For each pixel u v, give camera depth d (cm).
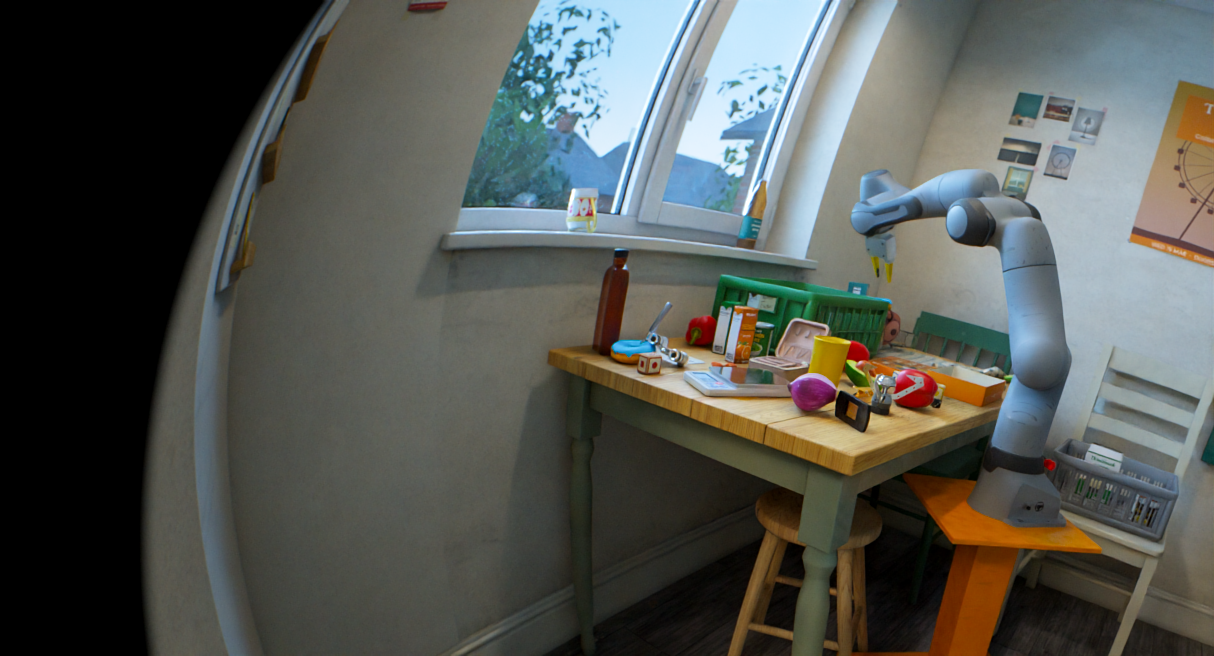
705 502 167.7
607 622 133.5
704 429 92.0
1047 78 181.7
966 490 138.8
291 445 32.1
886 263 158.3
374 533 57.5
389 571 62.6
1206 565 224.7
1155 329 203.9
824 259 177.8
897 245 213.9
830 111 150.7
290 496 33.7
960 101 190.8
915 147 195.1
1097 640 210.8
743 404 87.8
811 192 160.3
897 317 182.6
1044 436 124.8
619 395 94.7
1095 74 177.7
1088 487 178.0
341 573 49.5
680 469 150.9
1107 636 215.7
